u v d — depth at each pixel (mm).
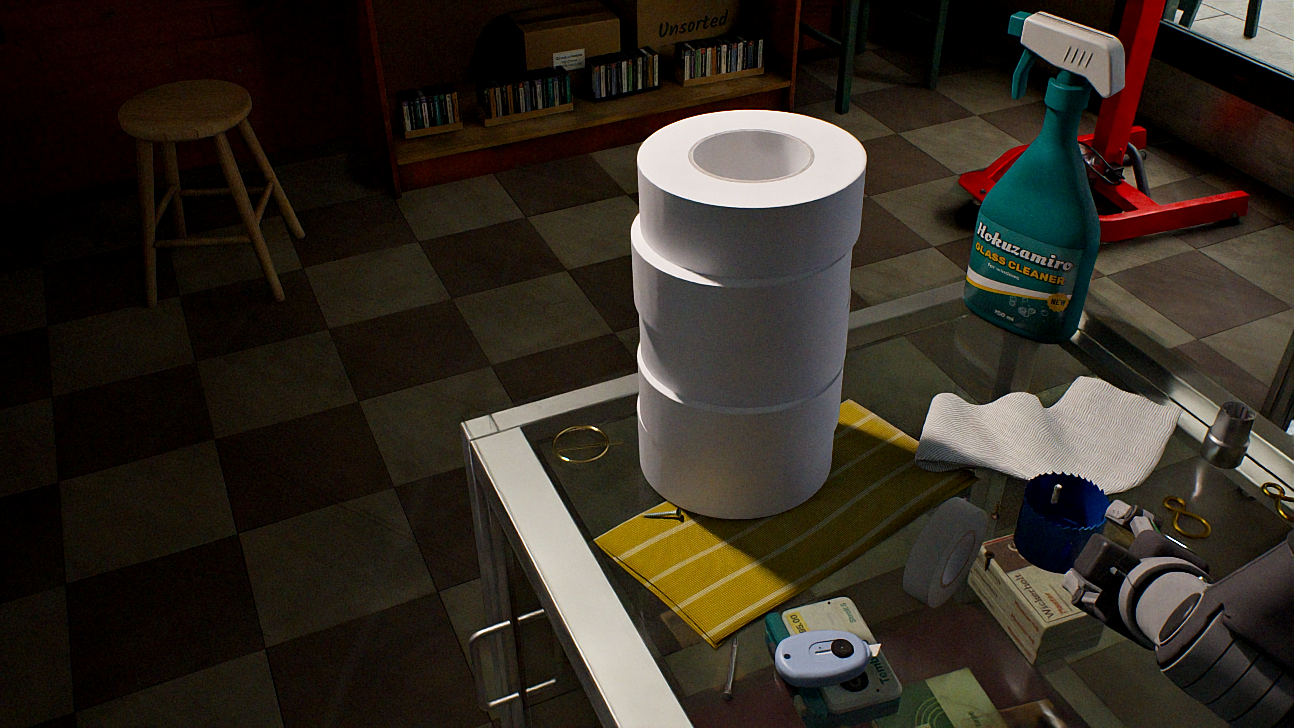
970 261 1026
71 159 3208
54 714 1839
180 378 2550
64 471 2306
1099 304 1071
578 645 755
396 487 2260
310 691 1871
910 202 3167
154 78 3180
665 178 723
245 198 2672
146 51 3133
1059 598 1032
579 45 3430
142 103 2650
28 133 3121
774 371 757
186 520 2191
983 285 1016
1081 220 936
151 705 1852
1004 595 1056
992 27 4061
